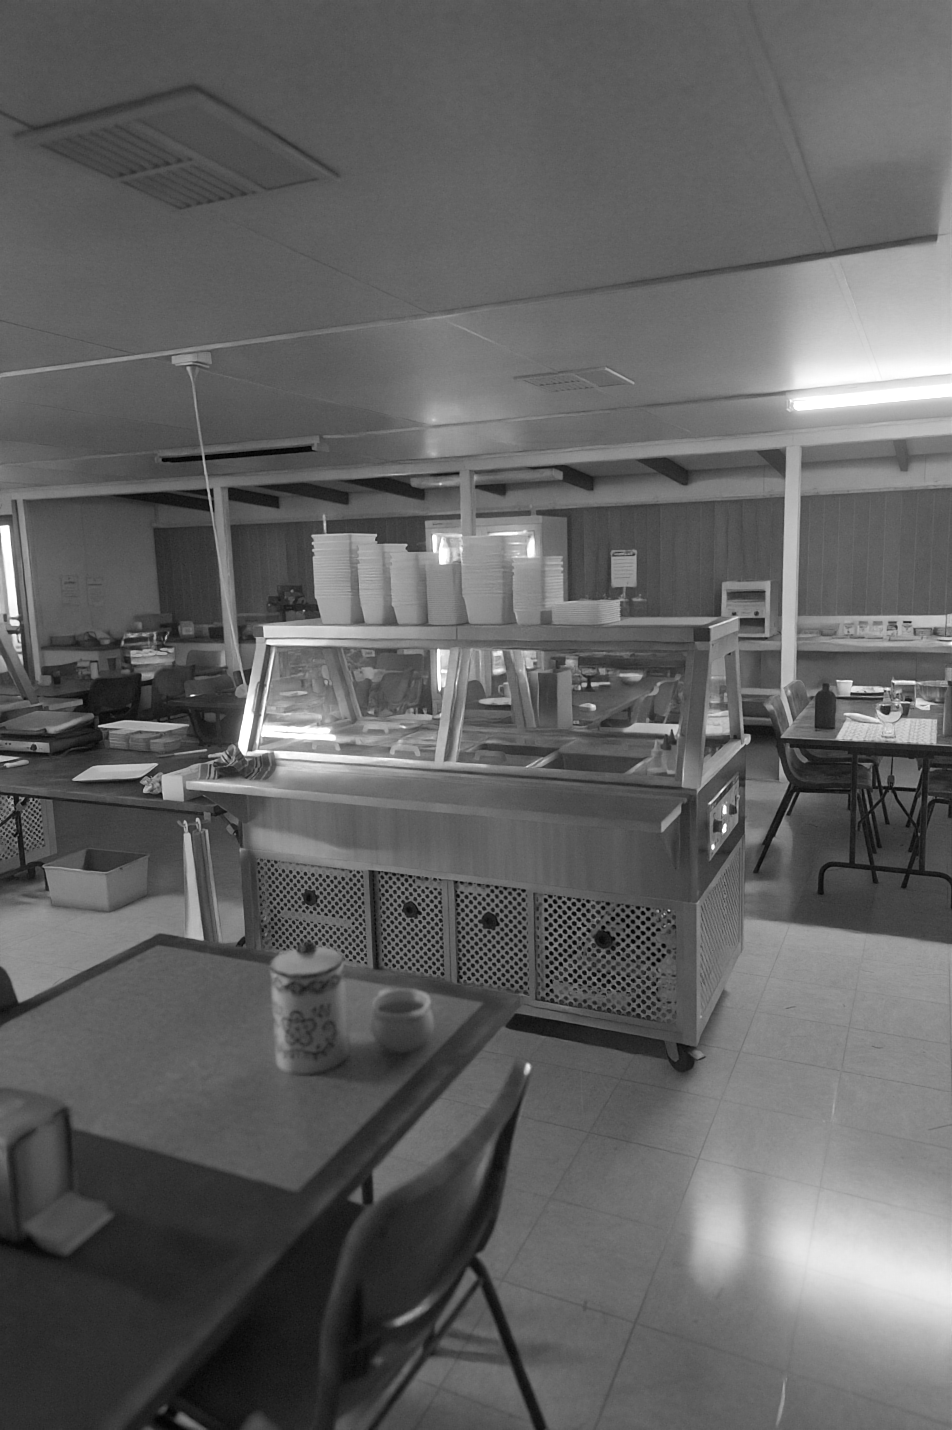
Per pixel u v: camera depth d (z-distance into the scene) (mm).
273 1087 1579
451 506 9328
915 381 4539
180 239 2331
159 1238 1241
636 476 8547
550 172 1986
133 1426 989
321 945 3455
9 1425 986
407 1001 1749
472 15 1415
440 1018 1796
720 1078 2969
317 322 3151
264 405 4761
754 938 4025
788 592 6509
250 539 10250
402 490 9034
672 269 2683
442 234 2339
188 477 8400
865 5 1429
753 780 6784
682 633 2894
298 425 5475
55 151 1814
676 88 1652
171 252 2425
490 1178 1504
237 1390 1362
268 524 10123
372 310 3018
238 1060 1668
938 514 7545
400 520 9482
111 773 4002
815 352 3878
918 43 1541
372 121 1738
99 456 6688
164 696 8136
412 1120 1500
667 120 1770
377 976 1987
